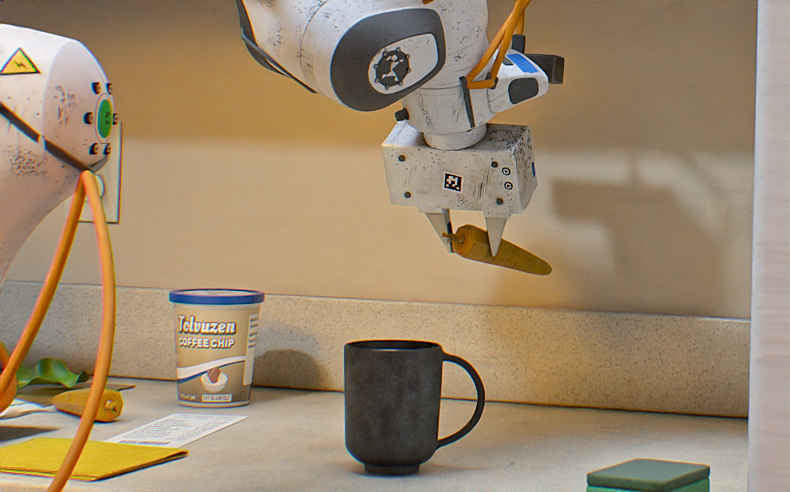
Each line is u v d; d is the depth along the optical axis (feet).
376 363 5.501
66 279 7.658
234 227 7.474
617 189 7.074
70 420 6.396
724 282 6.954
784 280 4.155
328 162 7.382
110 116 4.090
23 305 7.615
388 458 5.507
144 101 7.600
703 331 6.886
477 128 6.079
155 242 7.561
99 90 4.045
